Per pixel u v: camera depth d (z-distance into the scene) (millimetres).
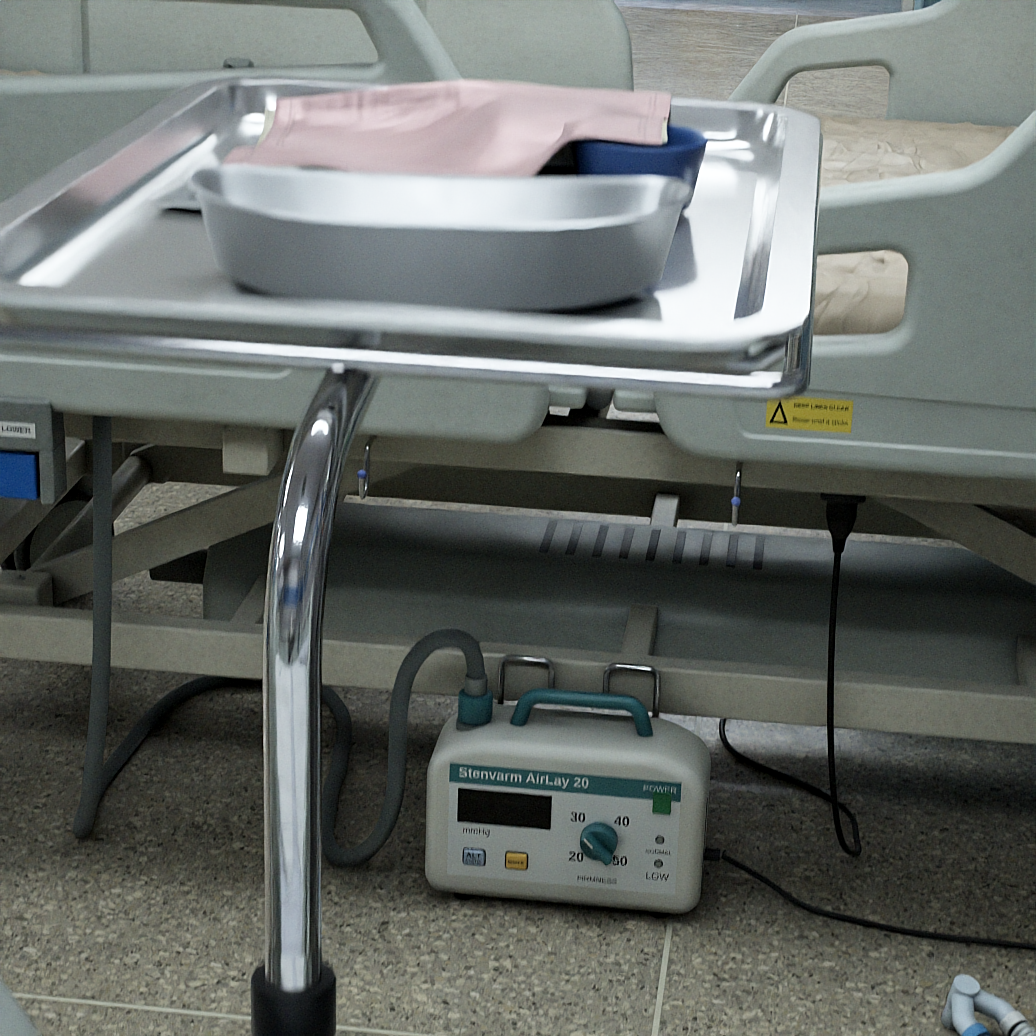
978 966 2287
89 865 2421
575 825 2317
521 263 883
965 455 2046
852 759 2706
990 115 2890
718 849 2387
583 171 1066
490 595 2590
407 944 2294
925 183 1974
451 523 2697
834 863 2473
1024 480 2053
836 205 1985
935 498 2181
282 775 809
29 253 947
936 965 2287
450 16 2935
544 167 1170
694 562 2605
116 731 2717
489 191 948
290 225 882
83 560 2516
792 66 2901
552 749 2298
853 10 8337
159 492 3473
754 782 2644
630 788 2294
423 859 2454
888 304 2098
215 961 2254
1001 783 2660
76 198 1010
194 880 2399
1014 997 2236
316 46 2971
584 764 2292
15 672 2862
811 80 6958
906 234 1985
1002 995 2239
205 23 2980
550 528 2689
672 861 2316
